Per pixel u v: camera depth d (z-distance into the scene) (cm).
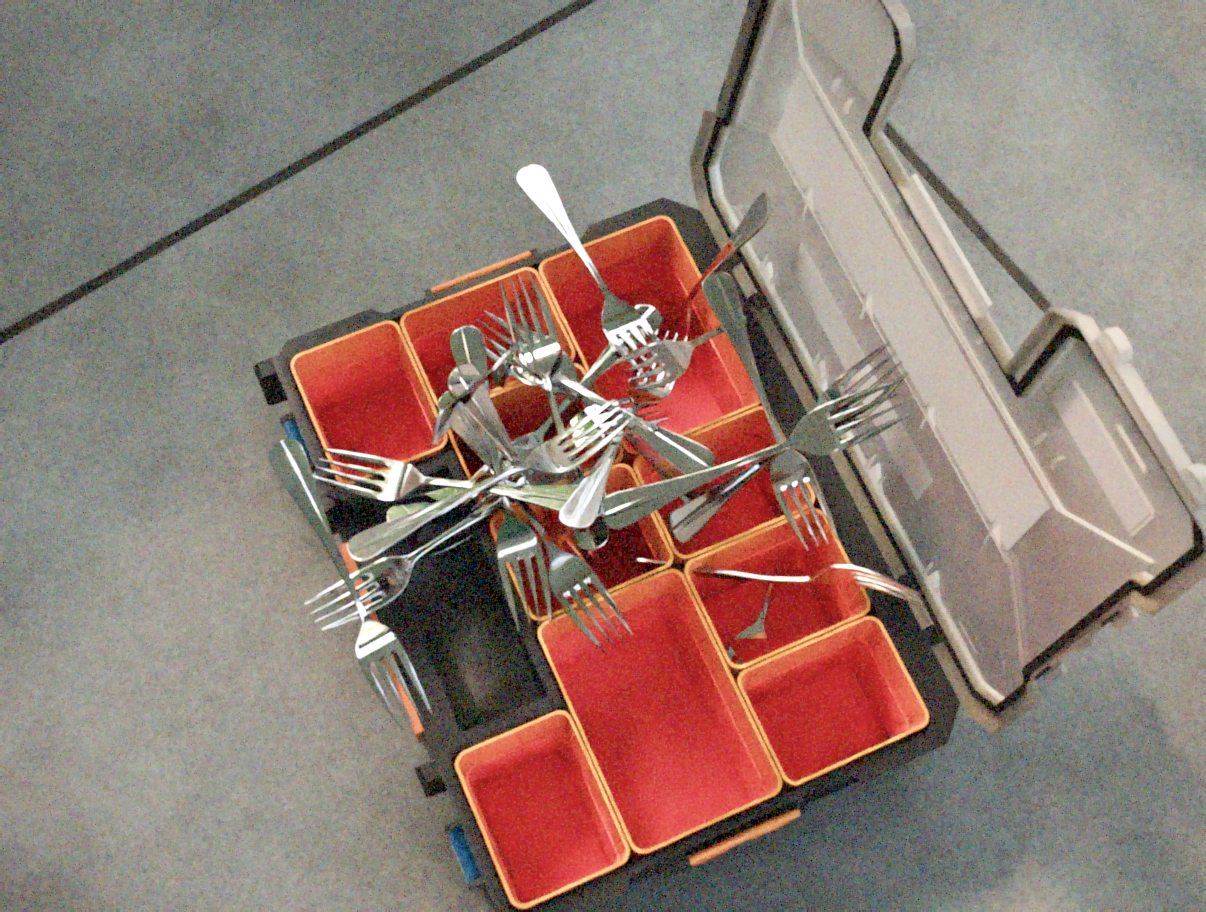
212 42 133.8
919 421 123.3
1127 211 130.5
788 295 118.4
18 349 123.3
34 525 118.2
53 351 123.3
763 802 111.8
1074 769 113.9
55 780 111.6
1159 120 133.8
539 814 110.9
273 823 110.9
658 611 114.3
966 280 89.9
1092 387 124.7
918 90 134.1
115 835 110.3
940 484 121.4
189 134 130.6
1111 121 133.6
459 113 132.0
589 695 114.0
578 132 131.7
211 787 111.7
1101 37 136.6
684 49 134.9
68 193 128.3
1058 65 135.5
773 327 115.4
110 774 111.8
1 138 129.9
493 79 133.3
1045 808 112.8
